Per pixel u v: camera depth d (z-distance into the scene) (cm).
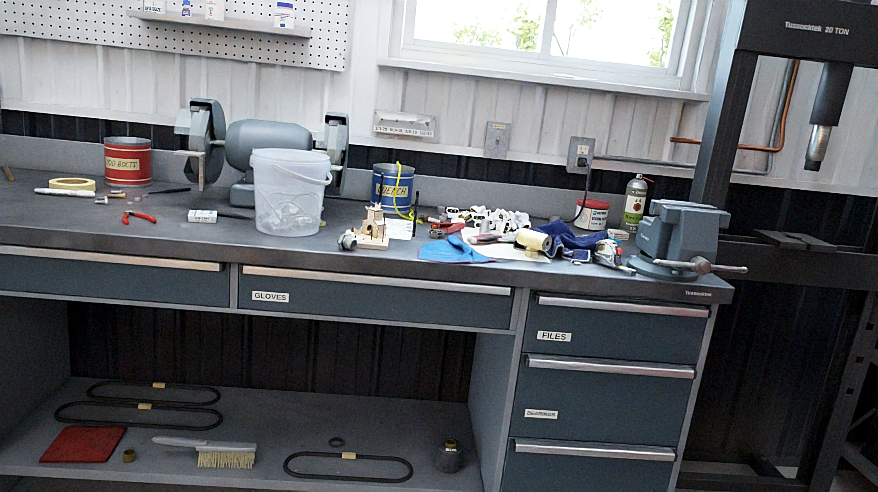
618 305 150.9
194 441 173.5
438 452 183.3
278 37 188.6
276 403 210.4
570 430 162.5
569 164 201.4
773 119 208.0
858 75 205.7
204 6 185.1
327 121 182.1
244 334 215.5
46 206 154.7
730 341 228.8
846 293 226.3
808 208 216.7
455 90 199.6
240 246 140.9
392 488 174.5
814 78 204.9
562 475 166.0
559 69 200.7
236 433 191.2
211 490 193.9
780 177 213.5
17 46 188.7
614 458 165.6
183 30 186.6
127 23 185.2
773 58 202.6
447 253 151.8
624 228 200.5
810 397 237.4
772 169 212.3
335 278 144.9
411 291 149.8
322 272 144.5
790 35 164.6
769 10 162.6
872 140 209.9
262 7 186.1
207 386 216.3
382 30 191.4
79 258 140.2
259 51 189.4
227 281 146.5
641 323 155.5
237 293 147.5
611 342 156.4
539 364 153.8
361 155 203.4
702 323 156.5
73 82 192.4
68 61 190.7
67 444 175.6
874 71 205.6
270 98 197.0
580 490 167.6
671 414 163.0
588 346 156.4
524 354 156.0
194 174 171.6
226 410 203.0
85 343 215.1
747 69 167.3
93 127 196.2
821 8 163.2
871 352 192.6
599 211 193.5
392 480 175.9
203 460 173.9
